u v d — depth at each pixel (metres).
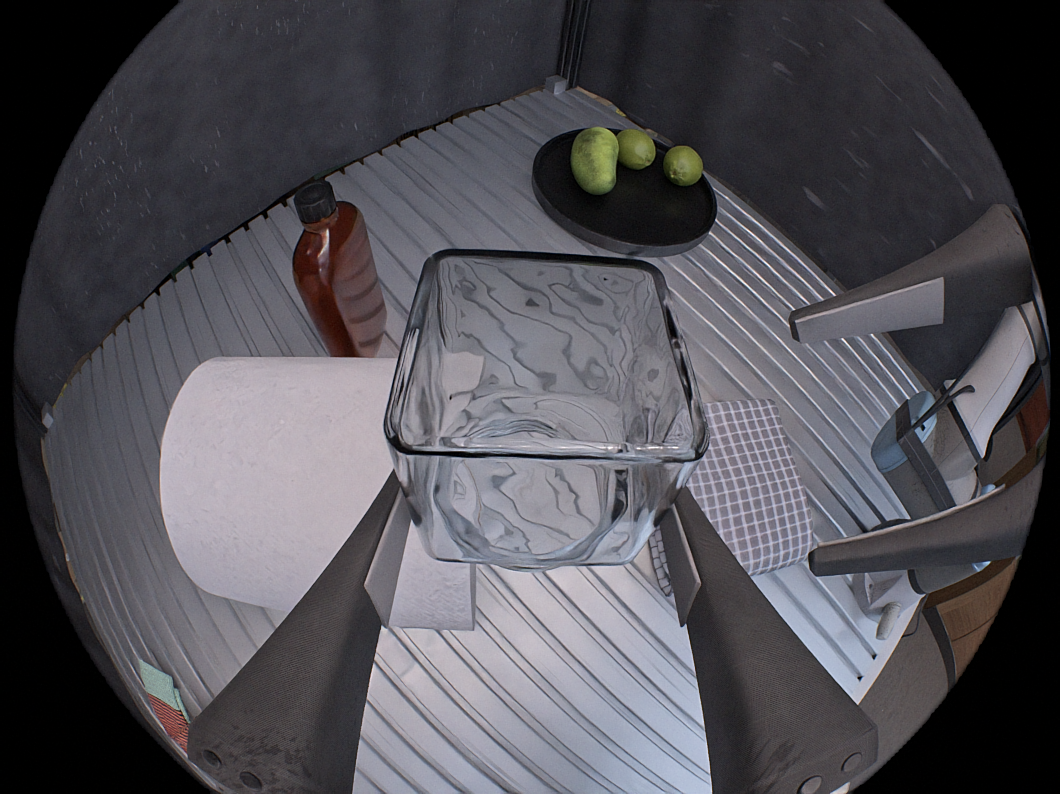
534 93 0.765
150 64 0.244
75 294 0.370
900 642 0.981
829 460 0.483
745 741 0.050
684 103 0.655
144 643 0.306
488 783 0.308
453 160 0.652
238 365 0.289
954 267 0.081
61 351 0.394
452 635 0.386
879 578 0.383
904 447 0.302
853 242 0.562
